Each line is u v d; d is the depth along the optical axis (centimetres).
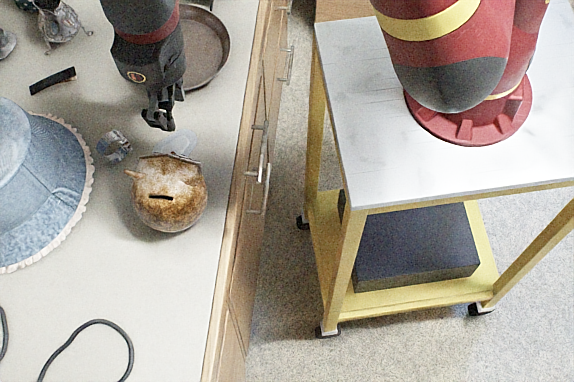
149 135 110.0
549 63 115.0
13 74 114.8
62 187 101.3
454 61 68.1
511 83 99.9
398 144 108.4
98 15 120.1
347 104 111.5
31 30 118.7
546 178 106.0
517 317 189.4
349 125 109.8
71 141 106.7
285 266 195.4
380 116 110.5
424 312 189.9
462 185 105.5
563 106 111.5
